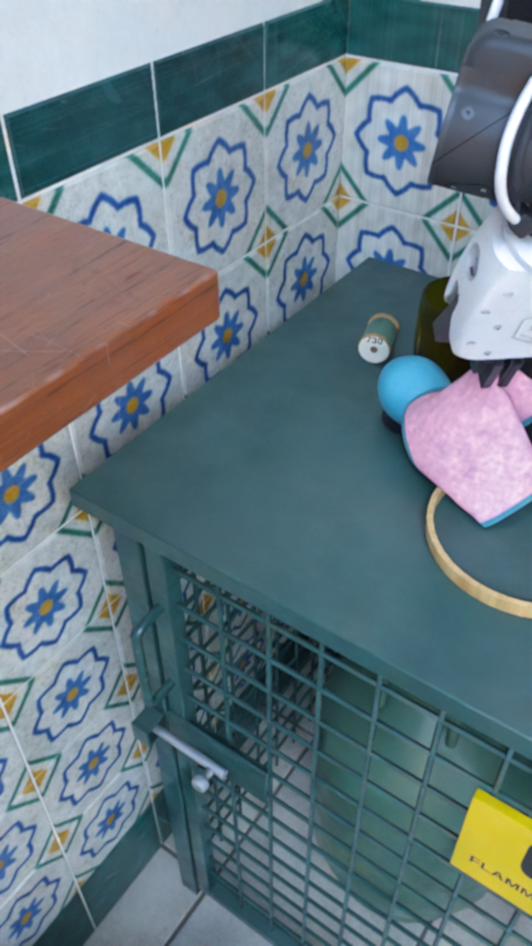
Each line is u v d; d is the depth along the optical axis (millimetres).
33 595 745
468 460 604
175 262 280
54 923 1049
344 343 808
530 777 949
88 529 776
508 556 590
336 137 877
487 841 622
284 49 741
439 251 897
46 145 561
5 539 683
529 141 361
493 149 366
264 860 1246
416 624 545
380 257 947
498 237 430
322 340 812
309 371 771
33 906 982
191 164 695
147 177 656
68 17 538
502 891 652
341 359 786
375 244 941
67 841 991
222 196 749
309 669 1507
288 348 802
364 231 940
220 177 736
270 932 1122
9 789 837
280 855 1252
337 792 753
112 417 740
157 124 646
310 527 614
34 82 536
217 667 1171
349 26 813
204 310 278
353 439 694
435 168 382
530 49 346
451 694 504
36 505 699
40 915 1007
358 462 671
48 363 233
